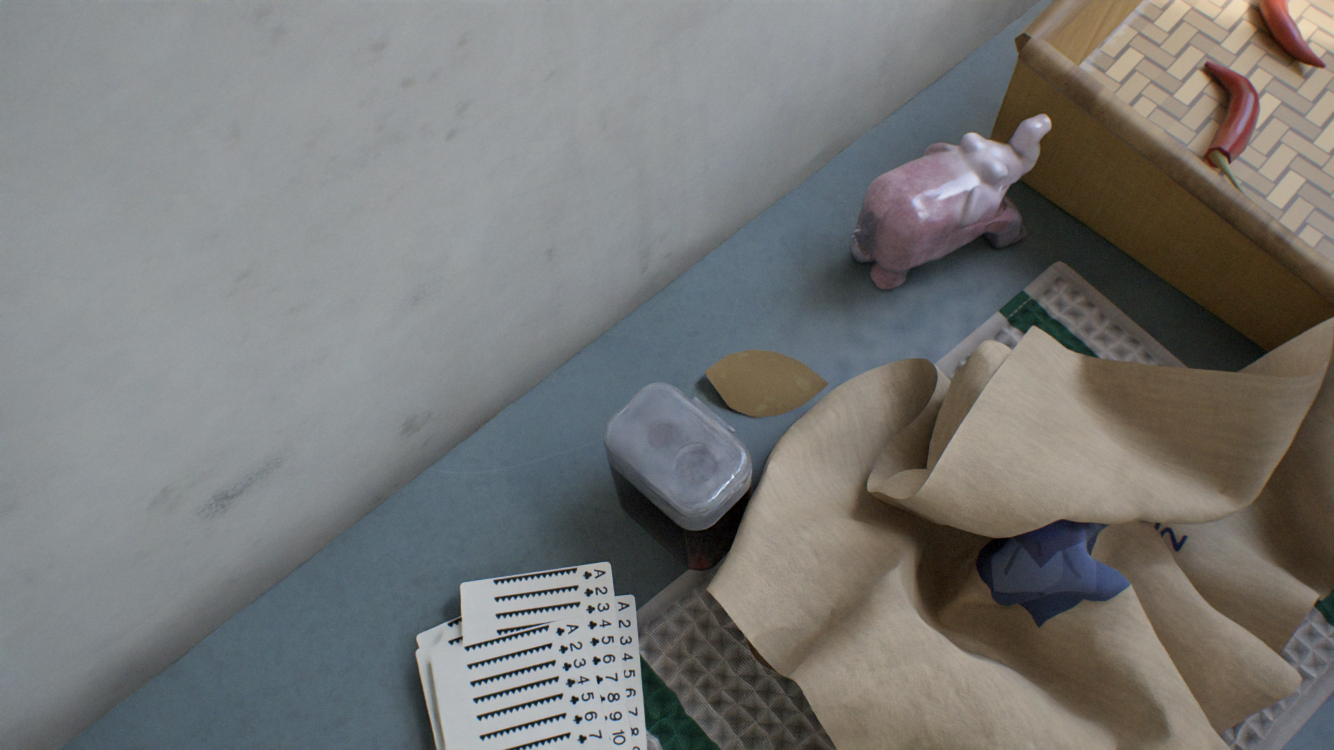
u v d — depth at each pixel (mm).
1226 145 525
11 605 400
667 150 490
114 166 304
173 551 445
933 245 489
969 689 377
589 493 477
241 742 437
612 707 428
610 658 435
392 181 384
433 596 460
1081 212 522
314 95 334
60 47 271
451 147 392
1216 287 495
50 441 358
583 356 503
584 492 477
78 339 337
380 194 384
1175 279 509
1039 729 379
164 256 338
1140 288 516
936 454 446
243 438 425
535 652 435
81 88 282
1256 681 414
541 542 469
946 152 488
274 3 303
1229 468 410
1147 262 514
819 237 528
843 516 441
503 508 475
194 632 498
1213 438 414
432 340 467
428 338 464
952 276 519
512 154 418
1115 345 501
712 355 503
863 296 515
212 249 349
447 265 438
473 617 443
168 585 459
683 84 463
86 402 357
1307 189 532
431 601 459
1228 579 438
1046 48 477
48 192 296
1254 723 436
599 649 436
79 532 398
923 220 475
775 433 488
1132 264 521
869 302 514
